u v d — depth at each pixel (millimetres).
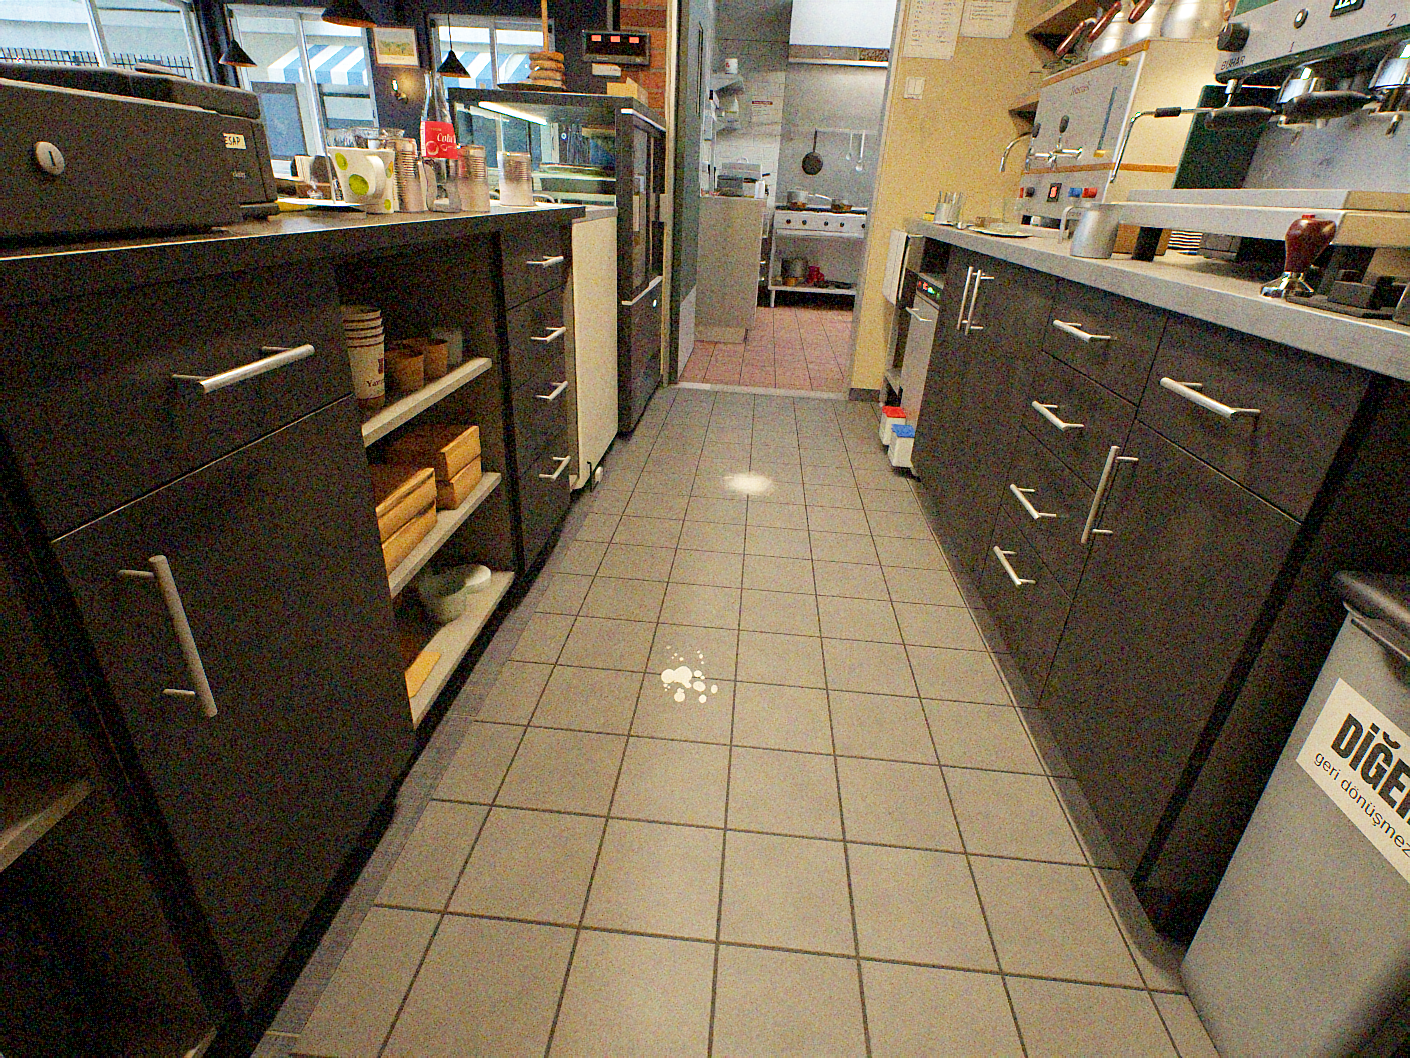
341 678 959
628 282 2712
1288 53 1103
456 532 1692
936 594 1969
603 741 1387
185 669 683
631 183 2558
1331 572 794
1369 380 703
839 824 1235
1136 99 1786
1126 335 1173
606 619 1773
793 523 2341
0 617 550
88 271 530
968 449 1962
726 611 1835
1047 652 1369
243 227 774
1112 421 1195
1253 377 867
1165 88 1771
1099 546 1204
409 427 1581
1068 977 1011
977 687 1602
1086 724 1199
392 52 7033
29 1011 668
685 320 4017
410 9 6870
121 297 582
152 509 629
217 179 691
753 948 1027
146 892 693
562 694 1507
